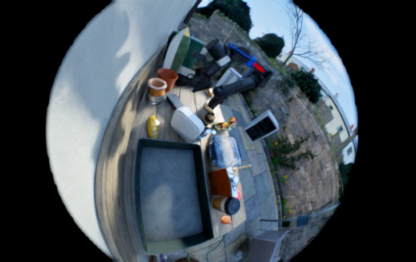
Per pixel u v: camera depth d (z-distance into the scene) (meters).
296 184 1.633
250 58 0.271
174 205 0.227
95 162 0.092
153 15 0.114
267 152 2.698
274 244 0.349
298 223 0.457
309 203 0.969
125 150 0.224
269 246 0.371
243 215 0.313
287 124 2.285
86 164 0.065
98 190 0.072
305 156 1.593
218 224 0.249
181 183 0.277
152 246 0.105
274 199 1.745
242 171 1.636
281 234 0.494
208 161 0.380
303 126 1.788
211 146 0.349
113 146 0.140
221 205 0.230
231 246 0.710
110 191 0.103
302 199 1.253
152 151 0.280
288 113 2.270
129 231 0.112
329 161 0.839
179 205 0.234
